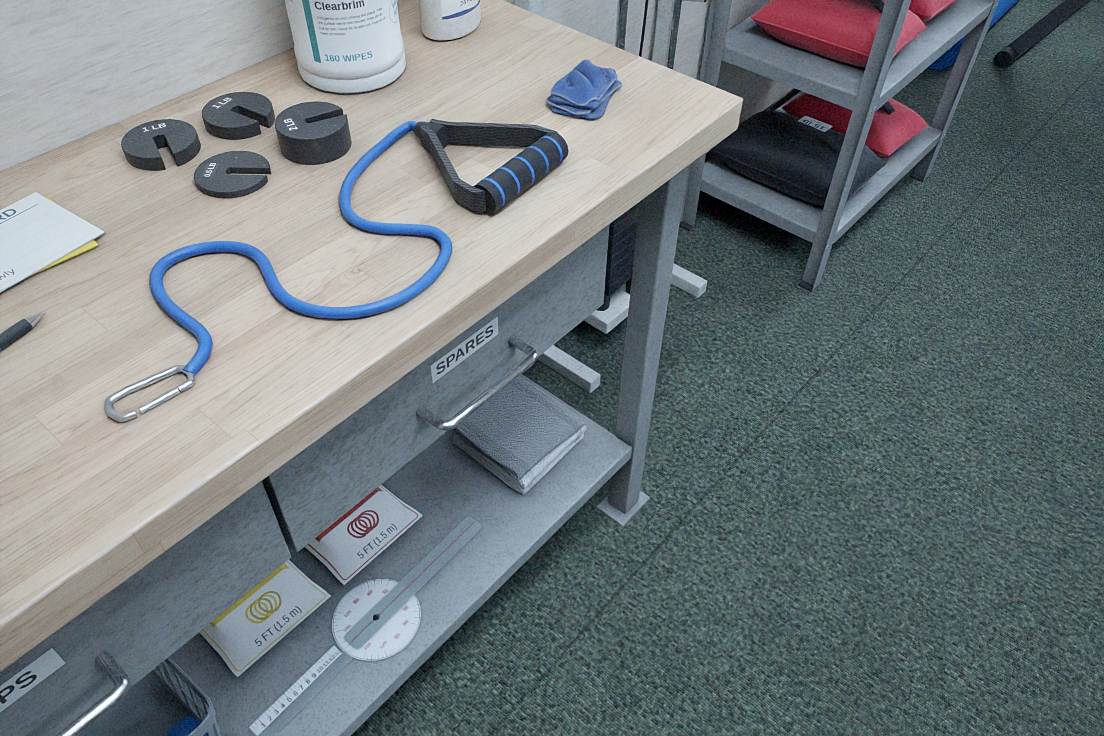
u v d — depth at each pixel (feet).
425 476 4.430
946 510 5.108
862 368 5.885
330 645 3.808
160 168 2.840
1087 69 8.689
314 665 3.736
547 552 4.883
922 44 5.851
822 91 5.533
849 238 6.849
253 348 2.297
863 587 4.758
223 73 3.271
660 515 5.060
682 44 5.711
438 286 2.474
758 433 5.488
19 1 2.651
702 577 4.786
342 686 3.684
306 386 2.207
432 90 3.219
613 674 4.406
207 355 2.252
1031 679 4.423
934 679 4.413
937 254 6.721
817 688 4.371
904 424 5.552
